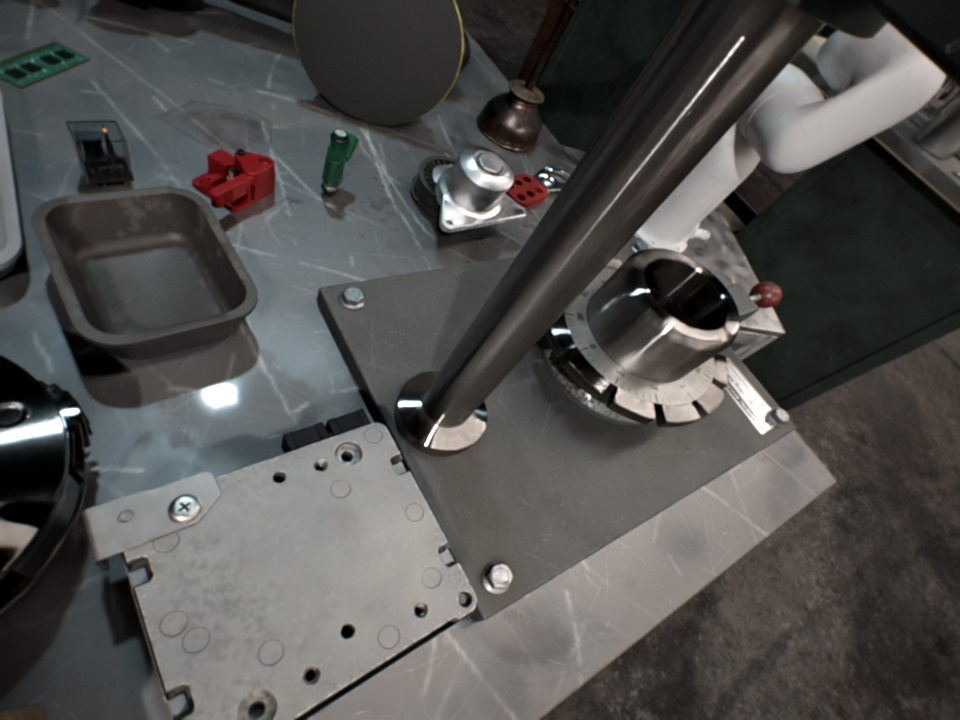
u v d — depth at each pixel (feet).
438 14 1.486
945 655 5.094
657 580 1.137
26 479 0.681
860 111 2.020
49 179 1.155
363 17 1.479
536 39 7.987
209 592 0.699
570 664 0.973
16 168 1.141
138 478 0.891
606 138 0.524
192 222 1.140
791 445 1.548
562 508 1.093
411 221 1.502
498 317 0.751
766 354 5.556
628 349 1.148
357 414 0.928
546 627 0.995
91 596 0.782
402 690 0.856
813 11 0.355
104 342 0.870
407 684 0.863
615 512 1.135
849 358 4.916
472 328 0.826
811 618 4.773
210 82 1.528
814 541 5.318
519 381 1.244
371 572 0.785
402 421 1.030
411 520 0.852
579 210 0.575
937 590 5.555
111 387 0.957
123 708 0.727
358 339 1.148
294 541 0.771
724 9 0.402
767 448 1.503
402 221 1.488
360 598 0.760
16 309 0.975
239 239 1.248
